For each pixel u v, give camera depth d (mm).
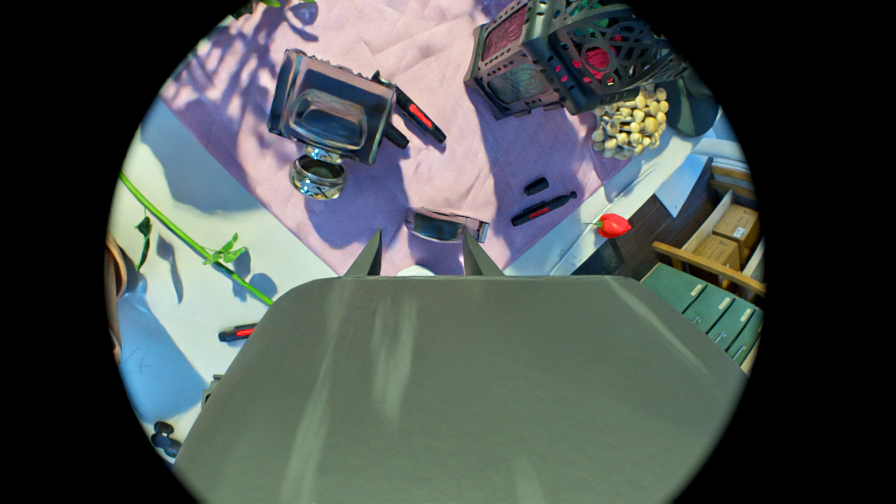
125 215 262
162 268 297
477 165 354
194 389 361
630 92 210
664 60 139
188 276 309
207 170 277
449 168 346
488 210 380
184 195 278
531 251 424
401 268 378
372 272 137
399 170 332
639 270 1753
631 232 1633
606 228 407
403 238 363
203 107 253
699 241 1568
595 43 155
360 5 257
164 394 351
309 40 258
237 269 323
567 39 166
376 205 339
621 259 1683
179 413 368
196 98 247
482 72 276
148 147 248
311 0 240
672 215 1671
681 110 390
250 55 248
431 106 314
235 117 266
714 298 1273
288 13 242
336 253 348
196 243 282
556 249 435
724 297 1237
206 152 270
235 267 321
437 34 286
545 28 175
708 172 1647
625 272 1740
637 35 135
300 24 249
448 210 365
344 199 327
